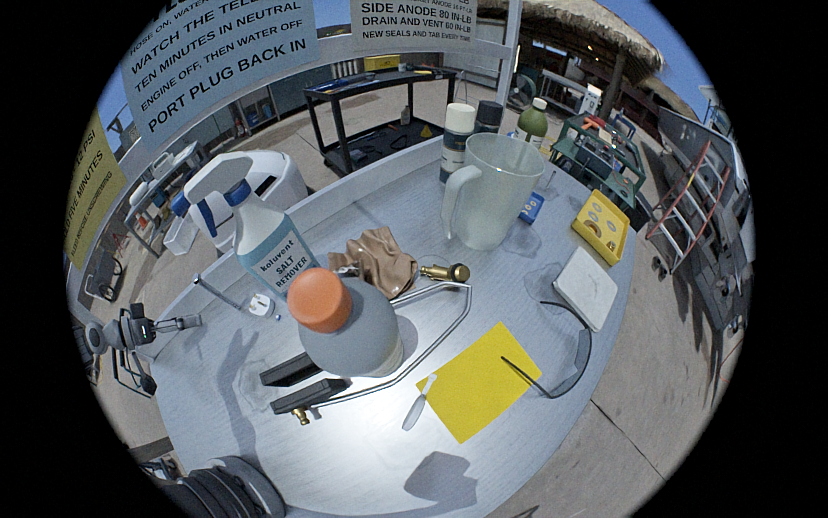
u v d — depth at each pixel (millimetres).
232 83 155
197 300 305
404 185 530
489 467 190
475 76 4481
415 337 322
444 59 4706
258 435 203
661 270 1150
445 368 292
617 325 297
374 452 214
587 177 1103
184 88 100
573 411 221
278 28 136
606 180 614
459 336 321
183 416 166
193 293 290
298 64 203
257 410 231
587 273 358
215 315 323
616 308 320
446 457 208
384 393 271
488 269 390
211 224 170
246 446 182
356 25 200
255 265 231
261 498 98
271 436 207
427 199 499
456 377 283
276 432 214
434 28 269
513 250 414
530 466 177
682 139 1174
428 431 236
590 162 621
